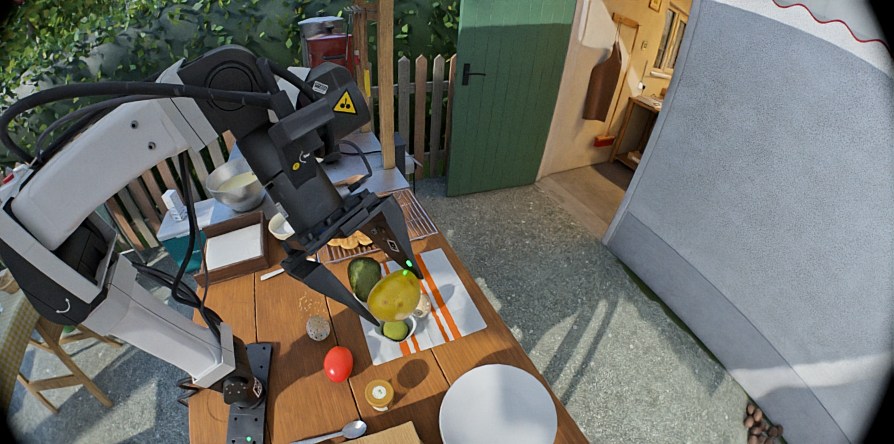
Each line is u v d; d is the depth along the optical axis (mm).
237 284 581
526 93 2018
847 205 527
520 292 1690
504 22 1621
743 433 840
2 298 374
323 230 226
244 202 725
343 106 236
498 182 2489
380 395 394
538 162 2505
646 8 2017
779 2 482
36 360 700
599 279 1780
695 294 1388
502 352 513
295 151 200
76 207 121
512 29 1667
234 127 178
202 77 148
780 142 802
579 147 2804
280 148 181
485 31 1629
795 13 523
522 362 496
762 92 820
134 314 191
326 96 230
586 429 1048
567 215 2314
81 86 69
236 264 575
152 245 1622
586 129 2682
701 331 1353
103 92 80
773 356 889
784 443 688
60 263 111
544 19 1675
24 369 603
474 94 1896
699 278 1354
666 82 2866
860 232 471
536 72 1929
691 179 1321
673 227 1493
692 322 1416
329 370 423
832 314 595
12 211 75
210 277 555
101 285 147
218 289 562
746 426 851
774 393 845
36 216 93
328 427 382
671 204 1479
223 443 321
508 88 1946
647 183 1611
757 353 986
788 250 836
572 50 1988
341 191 279
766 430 799
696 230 1347
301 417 387
